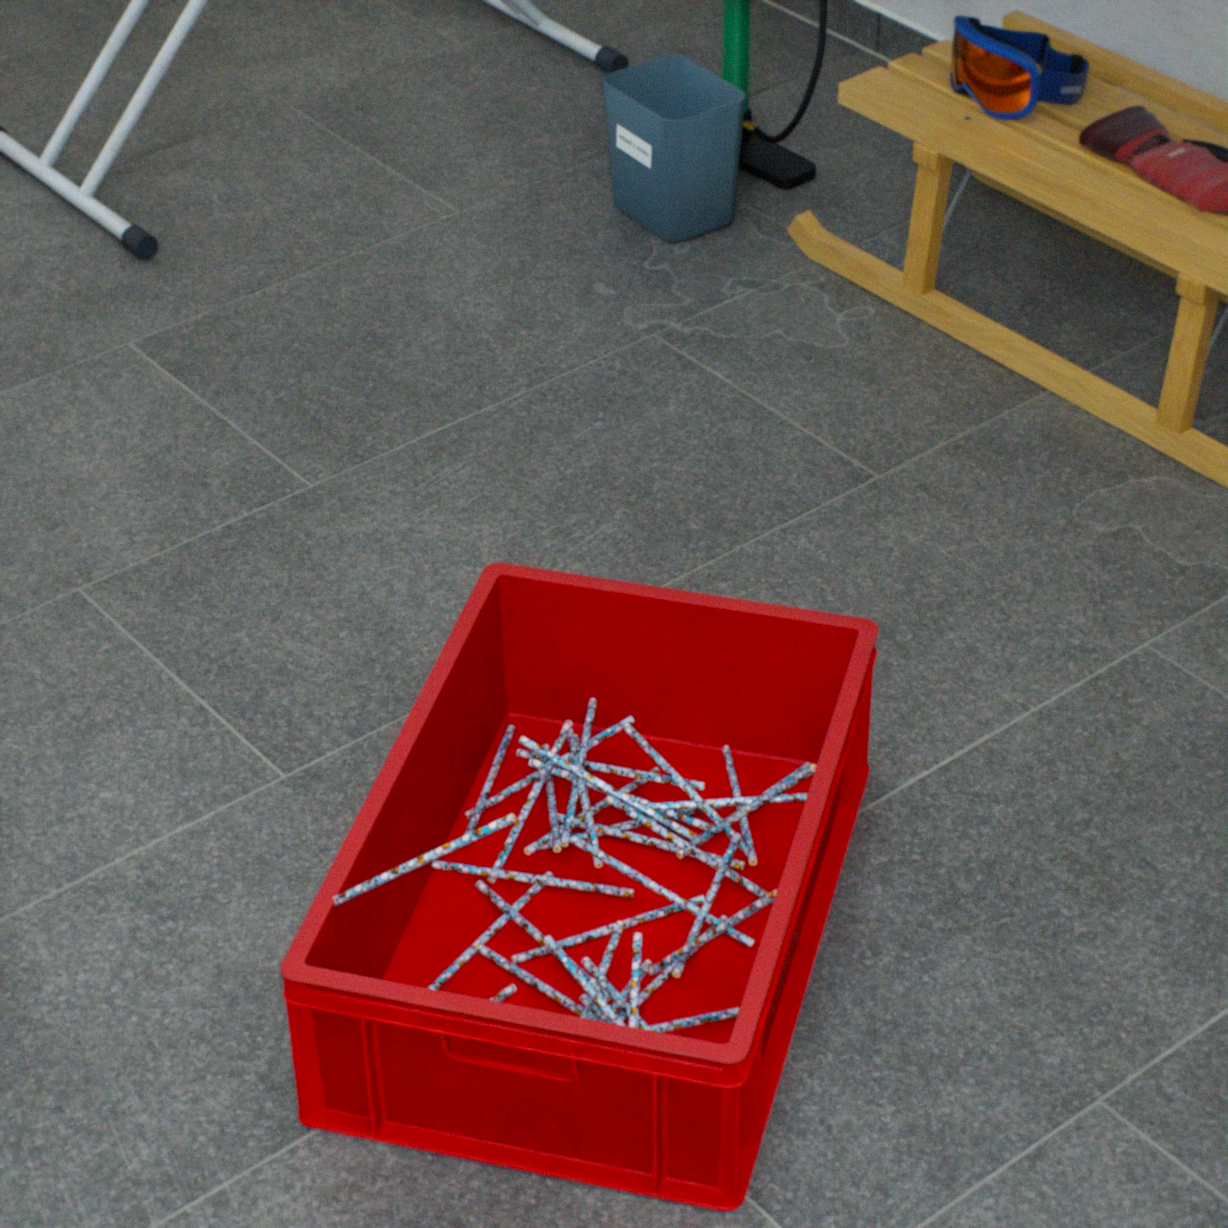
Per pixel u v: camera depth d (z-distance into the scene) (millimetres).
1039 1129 2117
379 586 2693
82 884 2353
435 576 2705
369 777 2462
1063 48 3124
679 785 2390
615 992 2186
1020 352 2974
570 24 3716
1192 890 2330
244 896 2338
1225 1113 2128
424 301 3131
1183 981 2244
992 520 2771
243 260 3211
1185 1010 2217
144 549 2748
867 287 3135
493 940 2281
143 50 3667
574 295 3138
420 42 3676
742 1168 2080
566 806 2416
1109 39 3293
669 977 2244
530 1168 2082
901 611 2650
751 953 2265
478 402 2959
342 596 2680
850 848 2378
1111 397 2894
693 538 2752
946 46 3142
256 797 2441
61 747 2500
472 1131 2100
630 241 3237
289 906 2328
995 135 2964
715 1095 1998
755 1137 2089
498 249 3225
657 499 2808
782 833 2384
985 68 2966
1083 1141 2107
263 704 2547
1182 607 2650
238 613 2660
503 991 2224
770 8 3749
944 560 2717
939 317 3057
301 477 2850
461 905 2316
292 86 3575
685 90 3271
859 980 2249
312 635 2631
